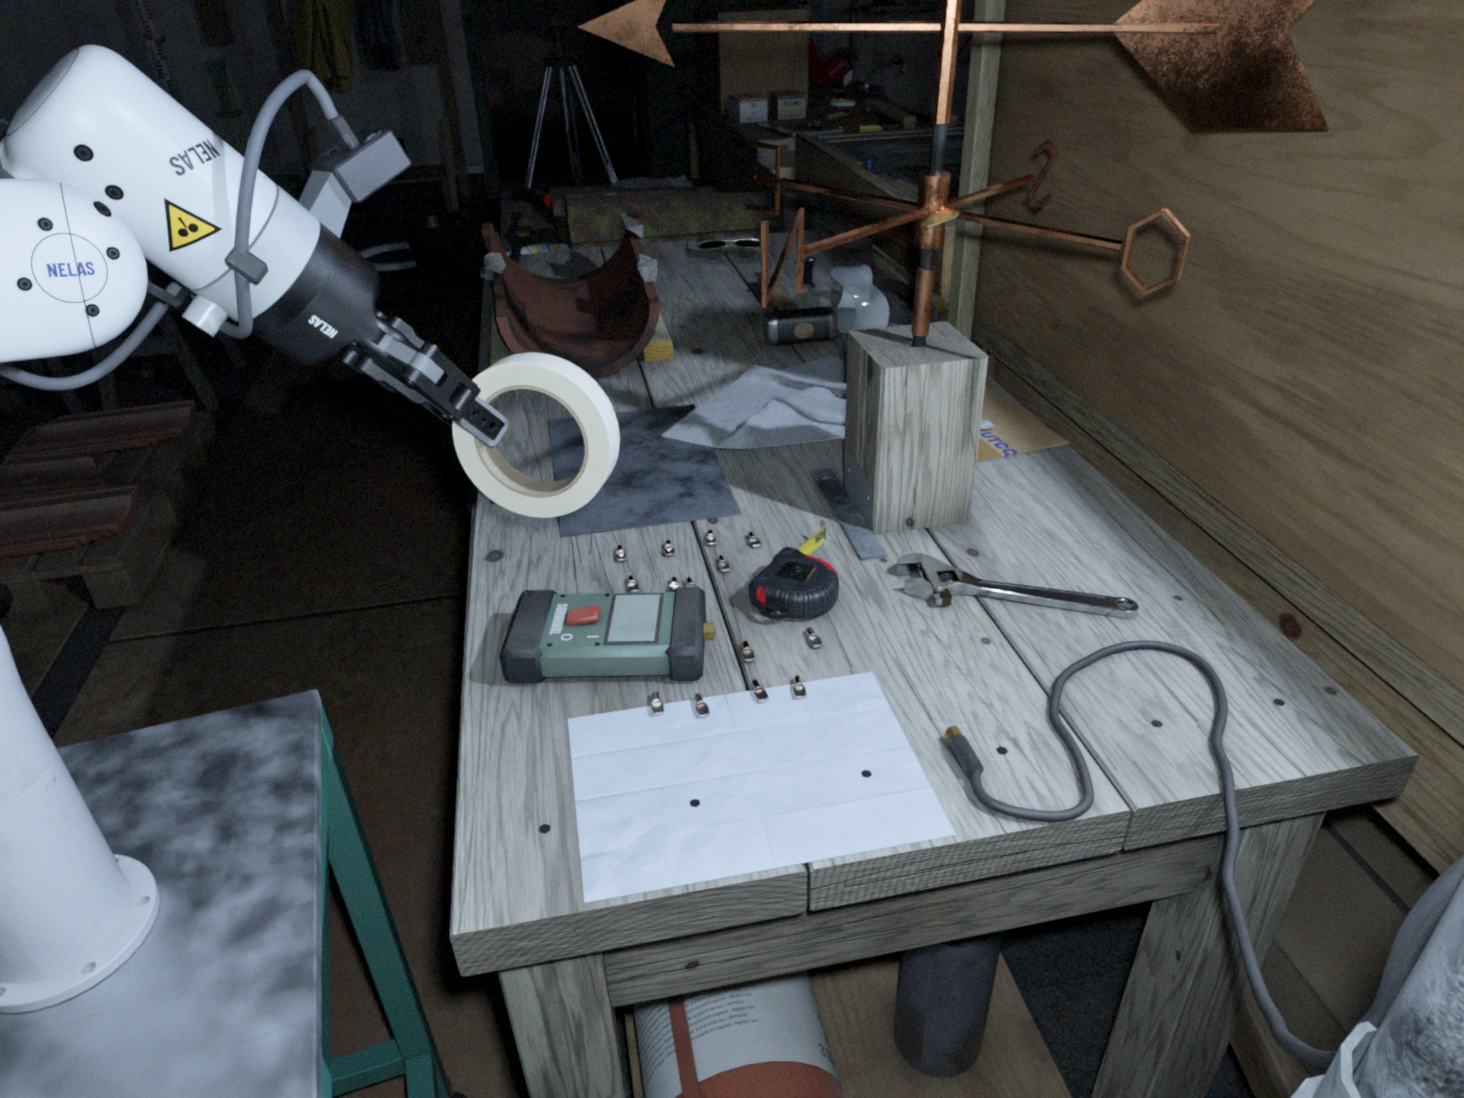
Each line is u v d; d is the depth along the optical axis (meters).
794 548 0.869
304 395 3.471
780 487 1.024
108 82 0.451
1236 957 0.829
